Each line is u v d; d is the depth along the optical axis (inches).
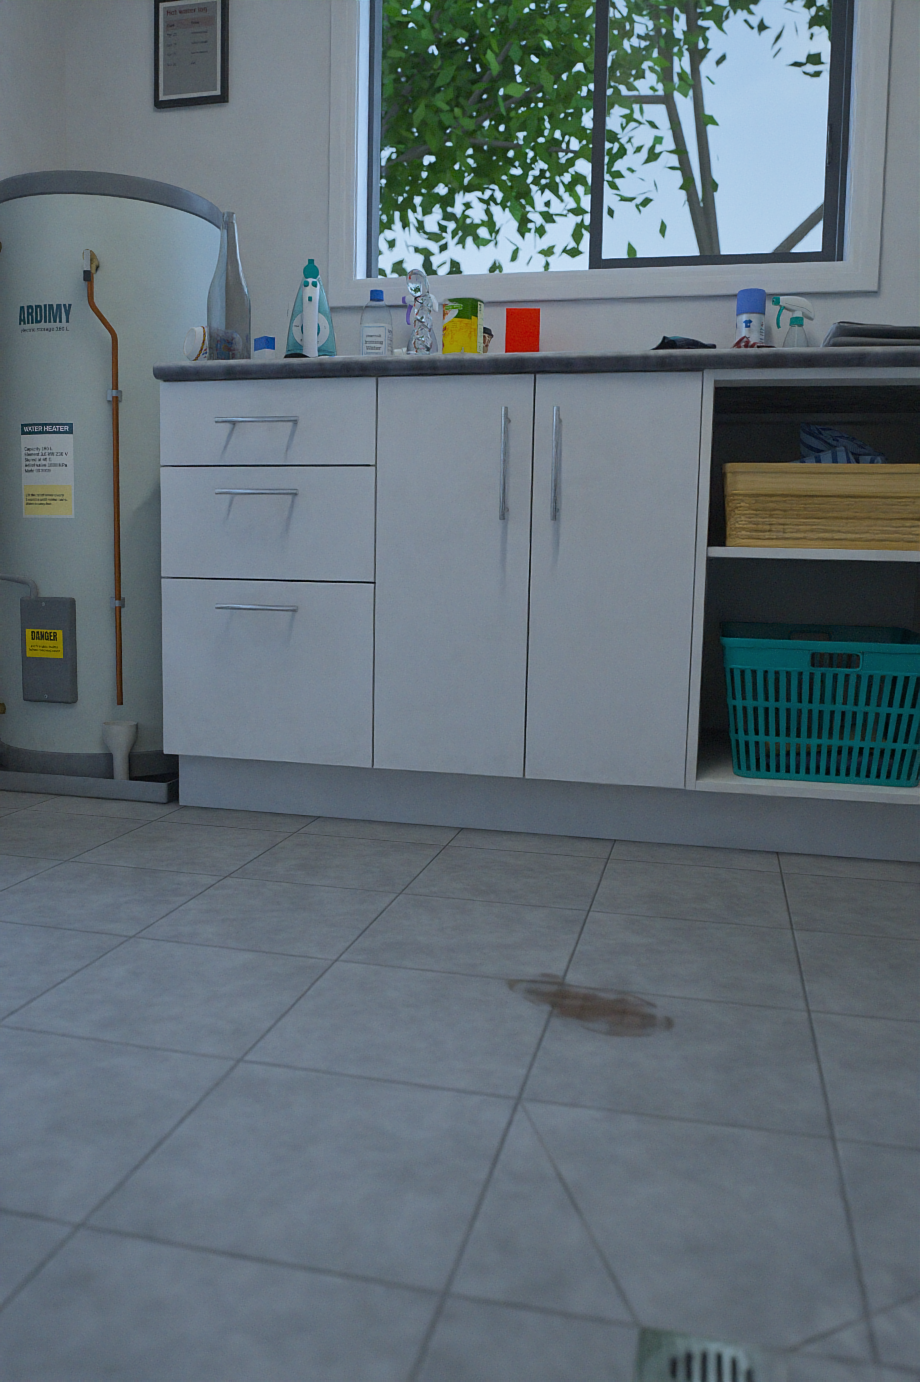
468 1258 32.27
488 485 78.10
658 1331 29.16
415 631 80.61
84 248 87.99
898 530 74.16
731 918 63.97
